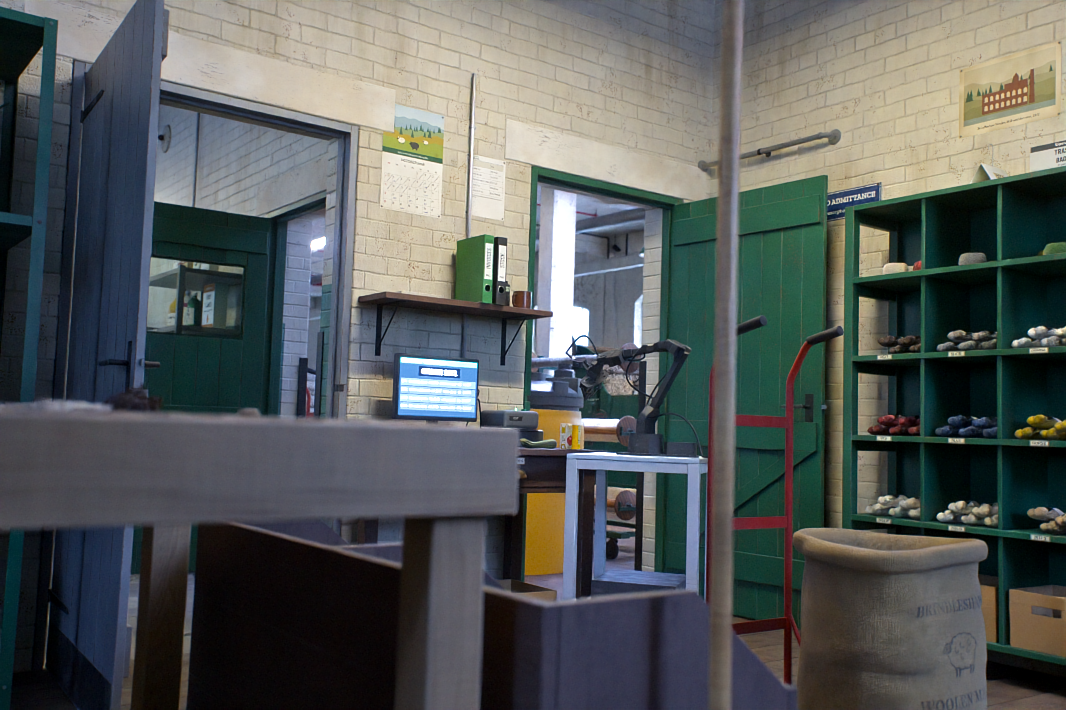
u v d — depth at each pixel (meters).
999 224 3.804
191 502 0.921
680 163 5.350
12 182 3.448
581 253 17.547
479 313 4.457
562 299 8.562
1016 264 3.725
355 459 1.020
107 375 2.957
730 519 1.194
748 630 3.064
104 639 2.734
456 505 1.089
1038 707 3.387
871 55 4.718
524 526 4.656
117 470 0.885
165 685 1.897
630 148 5.145
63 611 3.237
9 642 2.835
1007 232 3.821
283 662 1.675
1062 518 3.587
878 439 4.123
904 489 4.406
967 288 4.214
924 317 4.023
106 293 3.050
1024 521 3.808
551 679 1.130
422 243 4.391
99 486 0.875
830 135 4.815
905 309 4.463
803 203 4.666
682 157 5.366
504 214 4.659
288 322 6.126
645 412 3.768
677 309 5.244
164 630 1.900
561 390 6.129
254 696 1.760
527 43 4.778
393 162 4.319
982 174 3.980
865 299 4.645
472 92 4.558
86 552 3.023
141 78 2.835
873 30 4.720
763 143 5.203
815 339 3.148
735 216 1.220
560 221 8.583
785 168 5.075
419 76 4.417
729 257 1.214
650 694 1.218
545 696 1.125
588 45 5.004
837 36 4.881
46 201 2.933
